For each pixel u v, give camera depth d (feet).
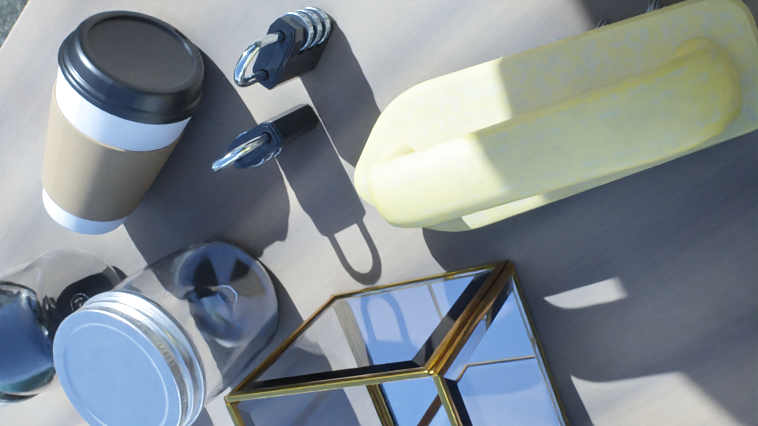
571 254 1.155
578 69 0.942
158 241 1.488
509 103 0.991
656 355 1.155
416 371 0.938
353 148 1.245
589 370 1.208
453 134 1.037
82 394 1.246
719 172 1.031
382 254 1.291
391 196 0.933
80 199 1.291
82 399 1.250
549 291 1.190
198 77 1.222
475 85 1.002
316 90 1.236
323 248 1.336
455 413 0.940
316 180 1.294
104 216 1.331
